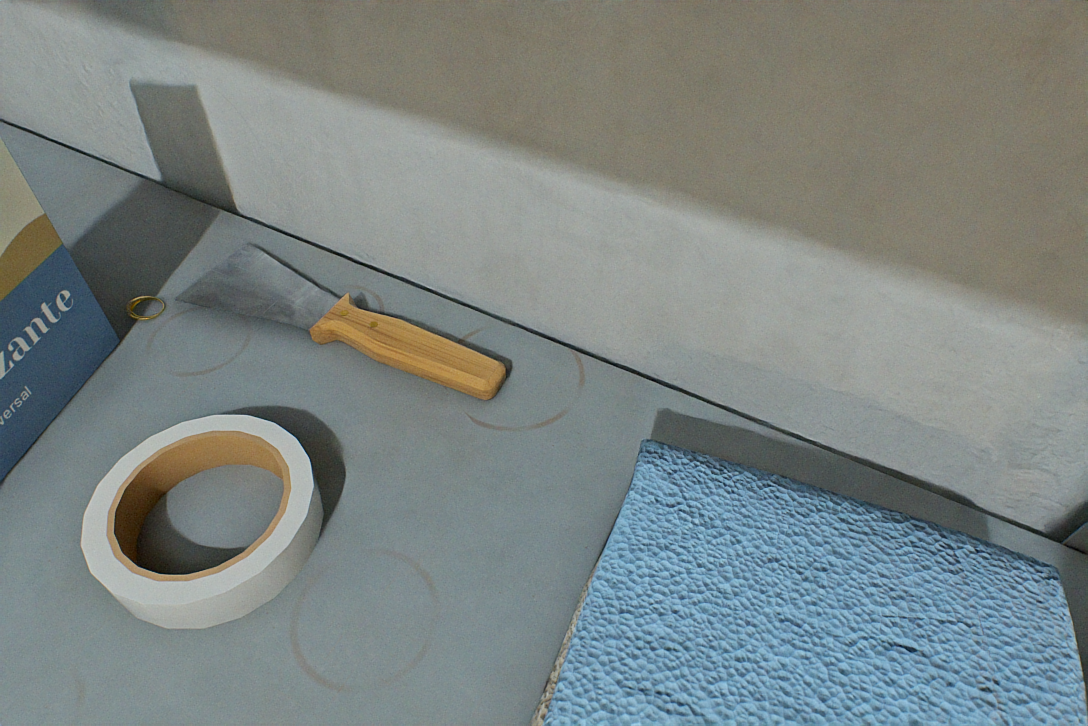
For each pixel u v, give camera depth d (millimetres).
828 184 287
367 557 313
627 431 366
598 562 269
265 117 425
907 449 359
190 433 326
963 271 285
